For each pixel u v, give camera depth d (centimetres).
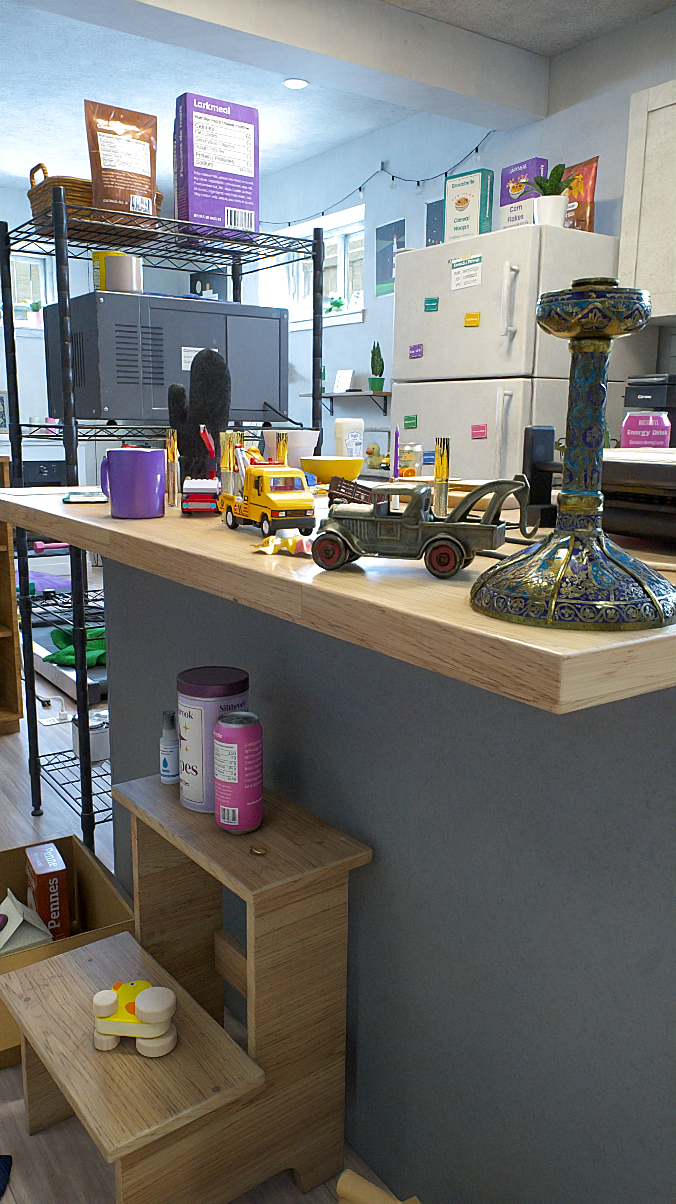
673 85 289.2
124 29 293.0
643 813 84.4
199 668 133.9
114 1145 102.3
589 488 66.9
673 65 324.3
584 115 357.3
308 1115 123.8
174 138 222.1
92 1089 110.6
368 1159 130.7
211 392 157.5
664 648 61.9
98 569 642.3
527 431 112.3
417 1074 118.5
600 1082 92.3
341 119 444.7
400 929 118.2
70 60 376.5
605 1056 91.4
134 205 200.8
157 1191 110.0
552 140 371.2
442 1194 116.7
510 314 300.5
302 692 132.2
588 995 92.4
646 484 98.3
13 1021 141.9
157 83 400.5
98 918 177.0
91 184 202.5
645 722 83.1
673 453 100.8
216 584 93.6
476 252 310.3
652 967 85.4
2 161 526.2
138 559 110.1
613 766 86.7
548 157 373.7
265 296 573.1
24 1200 124.8
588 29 341.1
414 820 113.3
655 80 330.7
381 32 322.0
